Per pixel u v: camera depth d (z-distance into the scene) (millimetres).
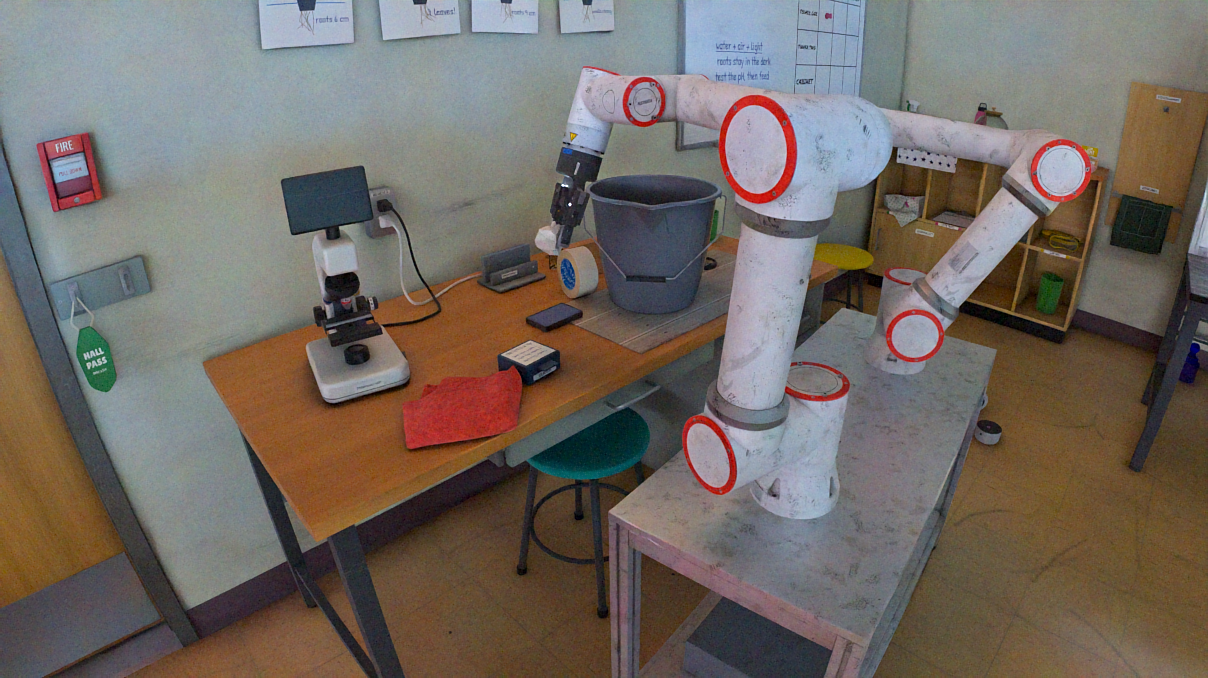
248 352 1304
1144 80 2506
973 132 1149
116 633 1385
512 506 1989
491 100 1637
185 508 1361
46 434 1163
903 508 975
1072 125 2858
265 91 1222
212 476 1394
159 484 1299
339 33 1279
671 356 1296
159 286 1188
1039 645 1402
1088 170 958
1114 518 1794
